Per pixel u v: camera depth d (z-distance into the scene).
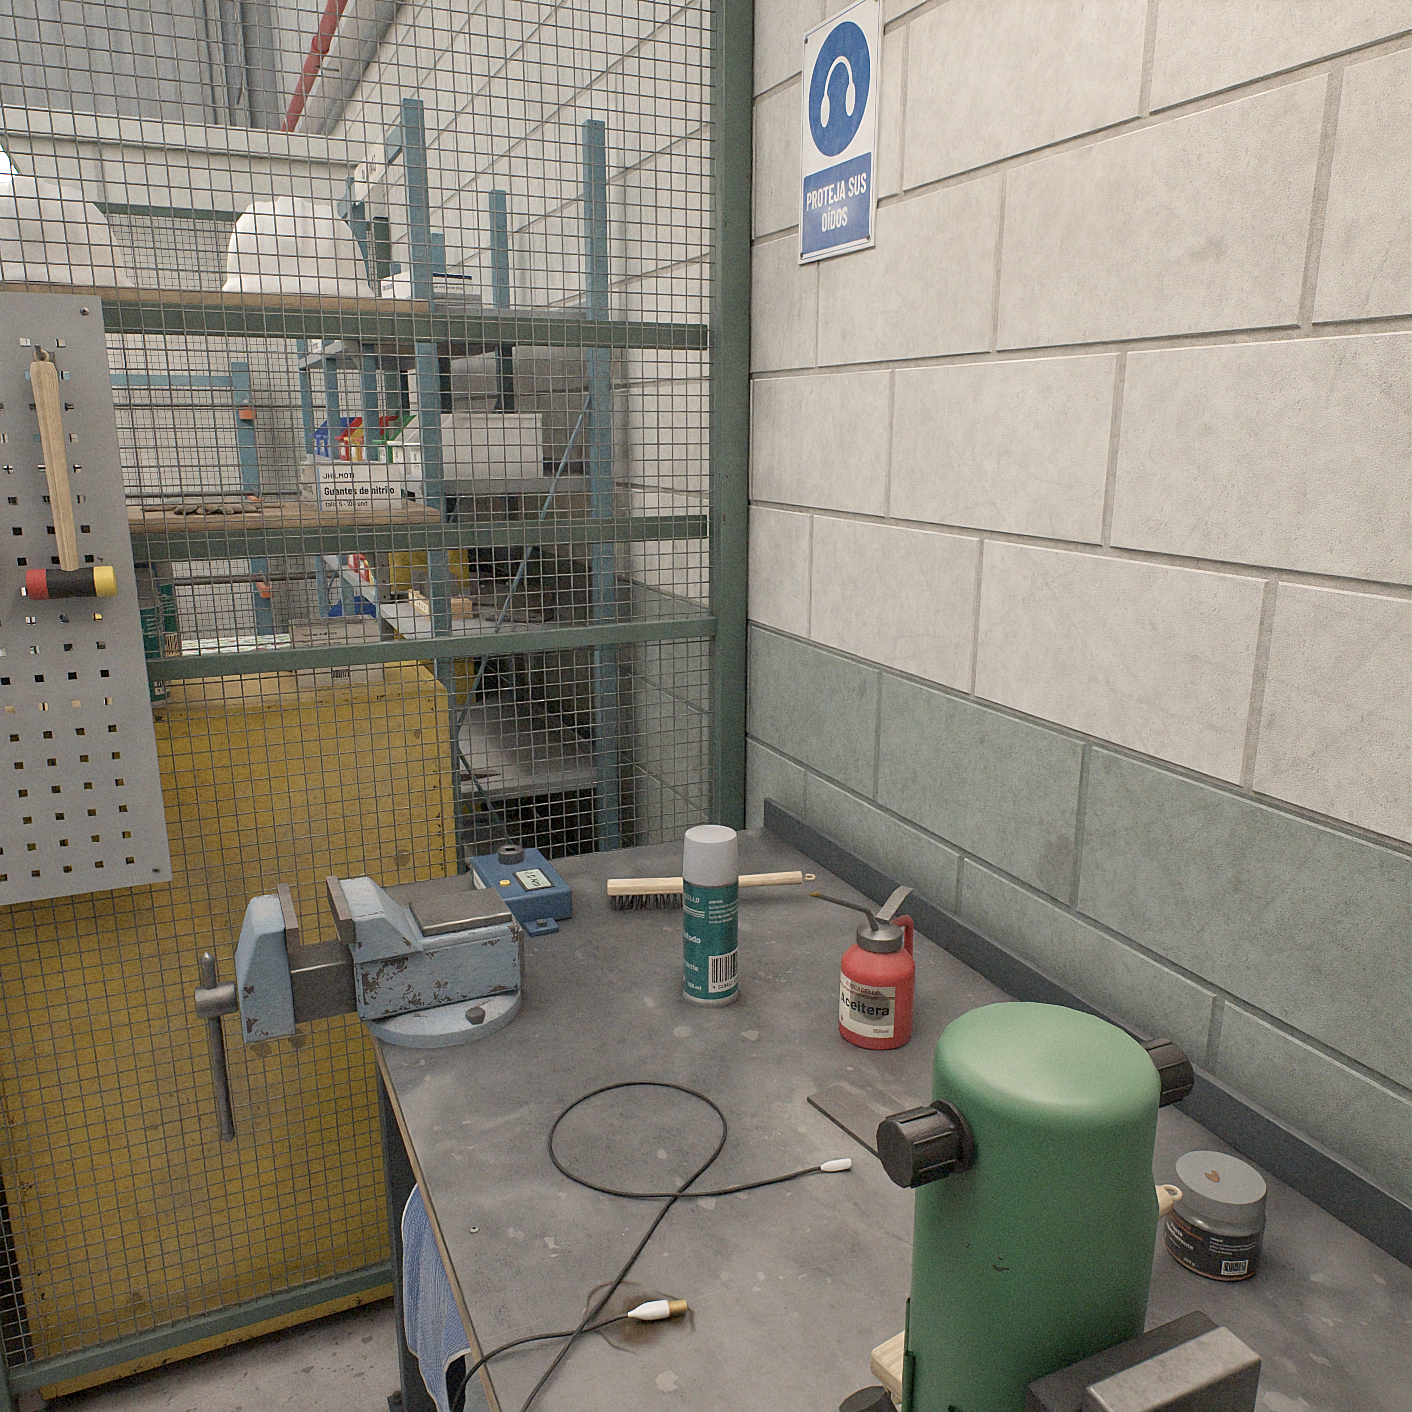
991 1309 0.377
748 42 1.685
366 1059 1.875
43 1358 1.720
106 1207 1.752
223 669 1.591
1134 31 1.052
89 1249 1.756
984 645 1.345
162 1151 1.768
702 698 1.932
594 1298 0.861
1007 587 1.296
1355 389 0.892
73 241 1.461
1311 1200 0.970
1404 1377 0.790
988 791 1.366
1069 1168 0.360
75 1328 1.775
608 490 2.296
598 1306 0.846
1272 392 0.959
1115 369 1.115
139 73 11.210
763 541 1.832
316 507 1.693
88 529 1.517
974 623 1.362
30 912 1.612
